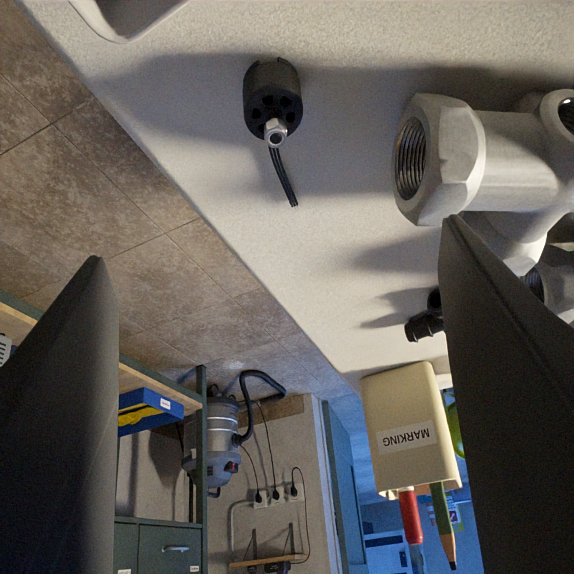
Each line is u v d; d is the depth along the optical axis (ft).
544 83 0.609
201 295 5.747
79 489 0.259
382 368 1.428
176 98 0.570
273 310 6.264
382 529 26.190
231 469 7.810
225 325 6.479
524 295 0.223
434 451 1.289
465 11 0.517
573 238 0.929
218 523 9.111
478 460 0.267
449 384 1.632
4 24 2.854
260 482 9.043
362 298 1.043
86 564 0.262
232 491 9.232
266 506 8.706
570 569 0.184
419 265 0.952
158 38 0.506
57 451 0.239
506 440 0.229
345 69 0.561
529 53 0.570
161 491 9.030
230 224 0.780
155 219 4.489
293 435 9.103
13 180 3.896
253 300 5.984
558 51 0.572
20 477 0.210
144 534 5.346
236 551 8.744
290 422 9.233
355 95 0.593
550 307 0.831
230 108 0.590
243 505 9.021
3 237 4.475
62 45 0.502
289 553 8.304
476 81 0.595
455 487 1.439
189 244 4.871
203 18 0.493
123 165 3.886
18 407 0.211
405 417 1.357
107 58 0.518
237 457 7.963
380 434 1.370
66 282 5.210
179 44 0.514
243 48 0.525
